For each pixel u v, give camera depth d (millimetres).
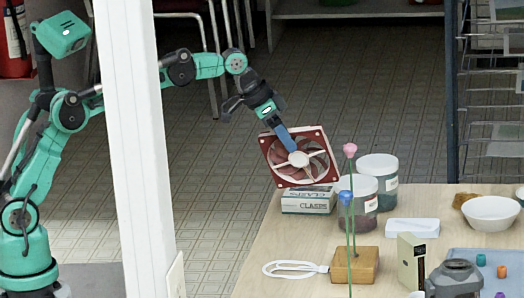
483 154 5456
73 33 2909
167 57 2644
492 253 2938
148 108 1956
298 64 6510
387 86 6181
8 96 5347
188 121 5964
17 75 5167
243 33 6777
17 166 2726
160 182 2010
